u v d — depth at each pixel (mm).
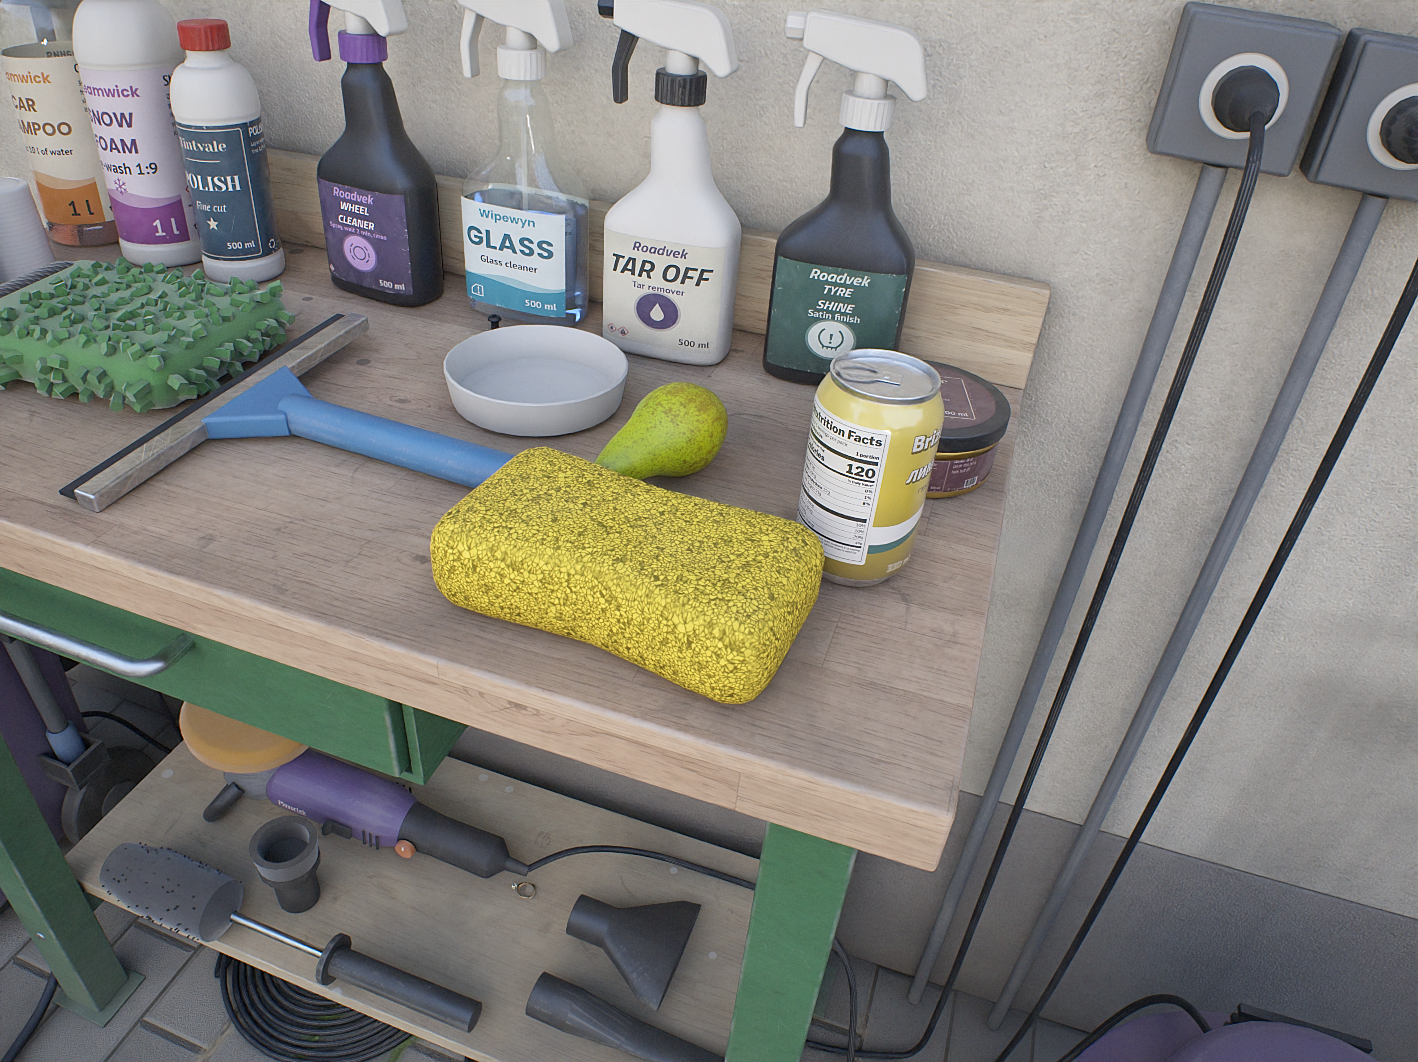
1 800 908
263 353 711
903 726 451
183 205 812
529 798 1183
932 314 738
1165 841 976
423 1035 948
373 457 595
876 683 473
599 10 633
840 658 486
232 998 1139
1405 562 745
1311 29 558
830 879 528
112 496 544
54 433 604
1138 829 795
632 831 1154
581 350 714
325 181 756
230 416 598
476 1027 949
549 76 763
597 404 637
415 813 1075
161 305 666
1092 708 918
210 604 502
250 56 837
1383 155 572
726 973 1015
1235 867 964
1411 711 810
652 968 979
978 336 736
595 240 796
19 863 945
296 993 1145
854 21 596
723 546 462
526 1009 938
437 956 1007
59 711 1140
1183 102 594
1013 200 702
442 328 765
